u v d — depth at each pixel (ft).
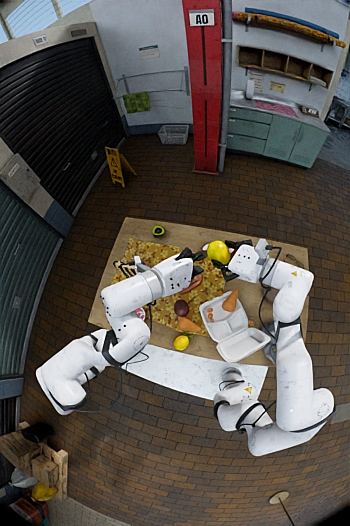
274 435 0.713
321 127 4.593
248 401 1.398
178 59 4.970
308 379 0.753
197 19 1.791
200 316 2.689
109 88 6.383
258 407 1.255
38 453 2.534
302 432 0.657
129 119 8.838
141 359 2.792
